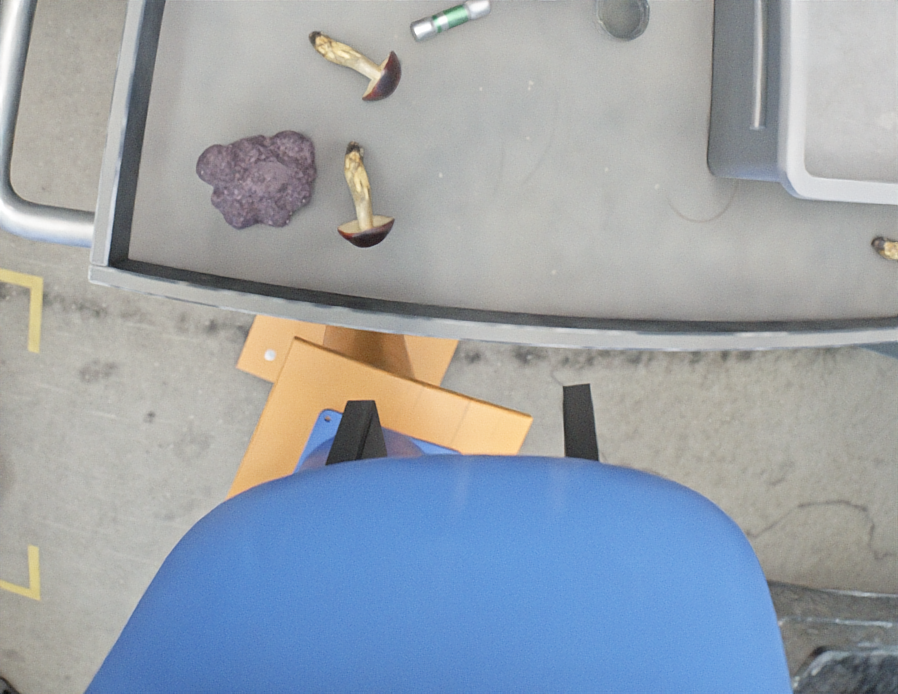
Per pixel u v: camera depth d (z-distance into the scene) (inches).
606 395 44.72
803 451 41.91
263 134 17.70
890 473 40.14
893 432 40.88
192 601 2.04
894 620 31.35
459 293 16.70
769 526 41.04
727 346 14.26
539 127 17.17
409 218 17.09
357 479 2.46
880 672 25.27
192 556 2.36
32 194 50.39
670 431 43.69
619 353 45.15
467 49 17.61
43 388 48.01
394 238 17.05
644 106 17.00
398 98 17.57
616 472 2.27
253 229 17.35
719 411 43.51
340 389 20.51
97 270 15.81
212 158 15.59
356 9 17.99
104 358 48.08
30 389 48.06
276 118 17.73
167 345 47.91
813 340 13.99
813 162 16.15
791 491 41.38
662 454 43.44
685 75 17.02
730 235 16.25
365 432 3.53
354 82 17.72
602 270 16.46
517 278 16.63
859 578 38.37
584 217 16.72
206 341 47.76
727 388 43.75
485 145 17.21
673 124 16.86
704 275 16.16
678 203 16.54
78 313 48.74
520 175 17.02
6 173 16.10
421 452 19.37
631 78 17.14
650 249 16.42
